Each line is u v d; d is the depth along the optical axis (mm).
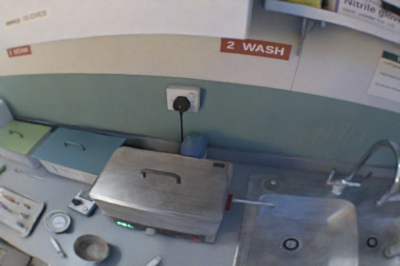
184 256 546
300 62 534
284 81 588
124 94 722
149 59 613
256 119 703
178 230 525
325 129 675
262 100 646
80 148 727
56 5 217
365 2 250
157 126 806
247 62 569
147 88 688
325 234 739
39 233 544
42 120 922
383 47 426
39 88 768
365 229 730
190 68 615
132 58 618
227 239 596
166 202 471
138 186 503
